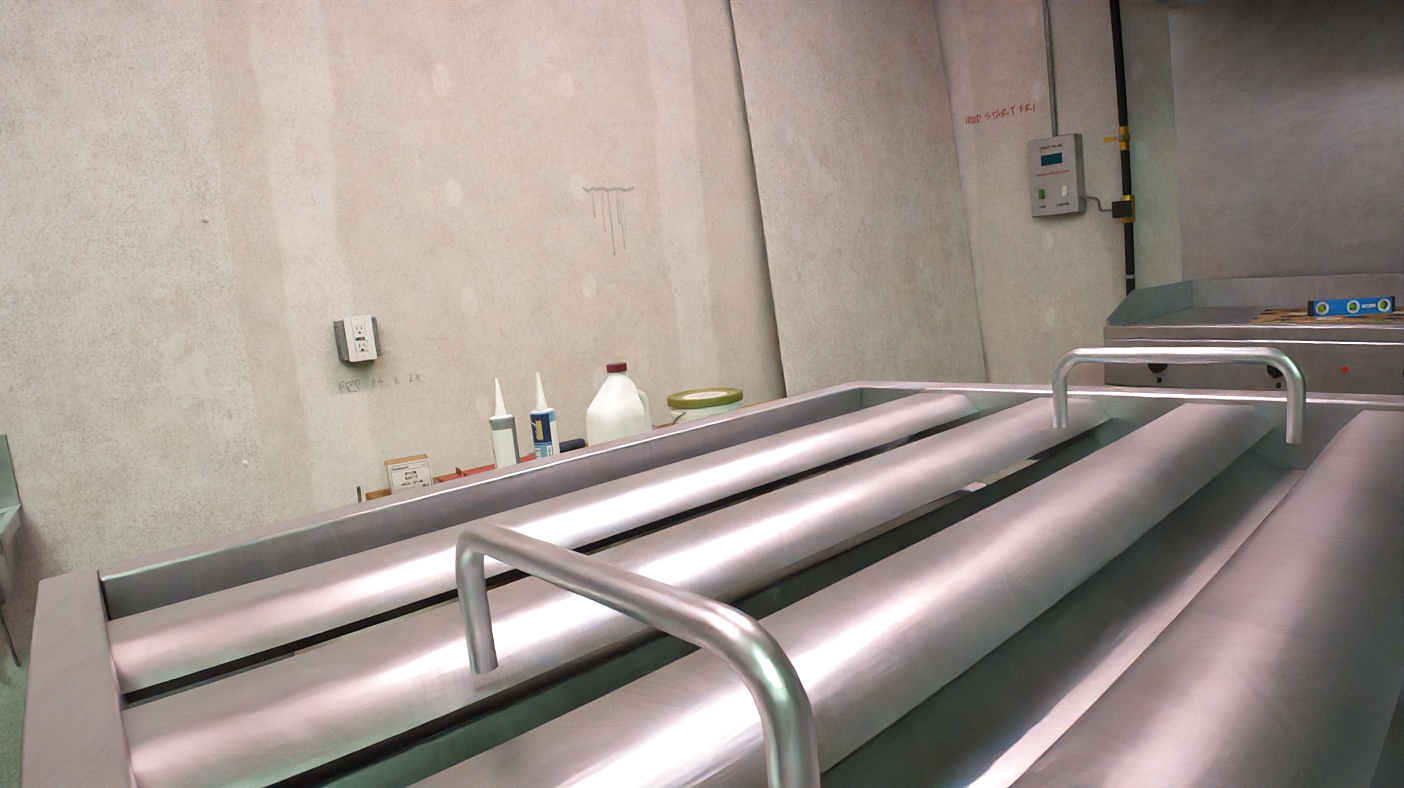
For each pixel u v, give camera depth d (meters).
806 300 2.857
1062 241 3.137
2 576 1.404
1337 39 2.221
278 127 1.923
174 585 0.291
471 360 2.272
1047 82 3.059
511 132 2.297
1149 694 0.140
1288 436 0.292
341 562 0.281
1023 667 0.207
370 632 0.213
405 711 0.181
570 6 2.380
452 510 0.364
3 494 1.609
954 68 3.381
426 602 0.315
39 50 1.591
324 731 0.171
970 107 3.357
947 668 0.177
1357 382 1.670
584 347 2.490
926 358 3.255
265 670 0.194
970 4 3.258
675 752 0.142
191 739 0.161
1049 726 0.185
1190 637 0.158
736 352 2.868
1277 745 0.118
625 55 2.508
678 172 2.662
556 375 2.438
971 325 3.447
